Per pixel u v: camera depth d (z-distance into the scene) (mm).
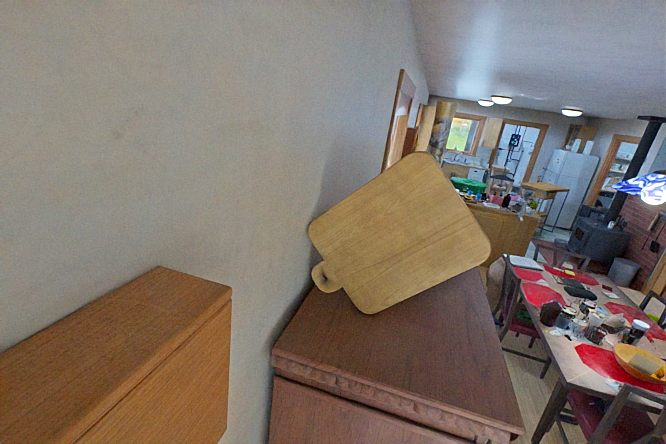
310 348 553
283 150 458
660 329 2550
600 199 7824
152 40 216
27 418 141
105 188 207
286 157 474
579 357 2092
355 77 753
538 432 2268
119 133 208
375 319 652
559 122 8110
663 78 2069
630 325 2397
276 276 547
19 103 154
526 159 10300
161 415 200
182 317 212
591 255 5458
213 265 350
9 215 161
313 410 596
